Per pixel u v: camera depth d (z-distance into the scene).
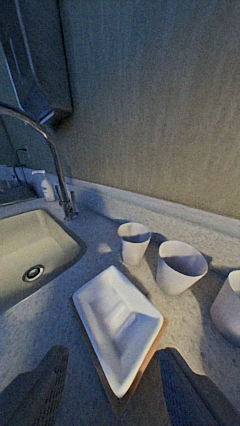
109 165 0.398
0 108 0.219
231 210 0.212
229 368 0.123
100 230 0.381
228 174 0.196
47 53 0.311
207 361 0.128
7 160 1.751
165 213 0.307
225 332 0.141
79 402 0.104
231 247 0.200
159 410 0.101
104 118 0.337
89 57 0.294
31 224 0.529
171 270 0.154
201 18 0.152
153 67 0.211
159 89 0.218
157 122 0.244
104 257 0.276
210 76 0.167
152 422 0.096
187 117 0.206
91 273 0.236
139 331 0.137
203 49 0.161
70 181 0.655
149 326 0.131
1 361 0.125
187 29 0.164
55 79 0.345
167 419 0.097
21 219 0.491
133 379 0.099
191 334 0.150
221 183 0.208
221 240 0.208
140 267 0.251
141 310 0.150
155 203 0.318
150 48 0.202
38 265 0.440
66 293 0.198
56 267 0.436
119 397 0.085
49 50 0.311
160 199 0.304
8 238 0.473
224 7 0.136
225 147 0.186
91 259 0.270
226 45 0.147
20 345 0.138
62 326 0.157
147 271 0.241
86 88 0.340
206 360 0.128
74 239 0.334
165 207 0.301
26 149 1.124
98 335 0.123
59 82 0.355
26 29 0.268
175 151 0.242
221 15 0.140
